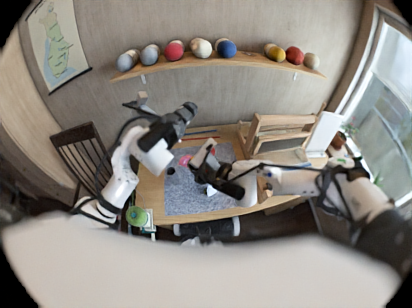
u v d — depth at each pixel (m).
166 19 0.391
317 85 0.770
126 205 0.687
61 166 0.620
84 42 0.316
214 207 0.640
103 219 0.239
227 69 0.656
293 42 0.521
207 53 0.427
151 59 0.400
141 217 0.465
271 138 0.639
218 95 0.788
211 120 0.944
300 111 0.986
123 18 0.319
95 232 0.054
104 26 0.308
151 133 0.258
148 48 0.379
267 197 0.554
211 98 0.798
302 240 0.061
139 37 0.425
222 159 0.811
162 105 0.772
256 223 1.223
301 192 0.274
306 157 0.745
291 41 0.517
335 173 0.201
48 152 0.485
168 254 0.050
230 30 0.480
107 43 0.385
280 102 0.889
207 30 0.471
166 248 0.075
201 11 0.388
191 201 0.656
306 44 0.519
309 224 1.154
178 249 0.079
